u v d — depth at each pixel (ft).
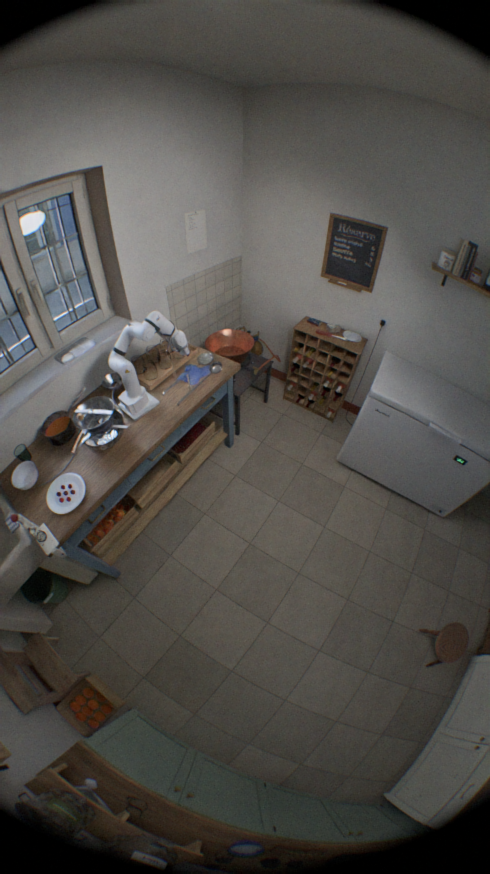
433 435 4.776
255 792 1.639
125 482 4.237
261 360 7.528
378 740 2.590
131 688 3.664
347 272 5.626
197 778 1.717
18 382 3.980
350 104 2.477
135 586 5.189
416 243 4.173
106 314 5.026
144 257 4.501
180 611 4.899
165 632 4.579
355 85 1.992
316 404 8.259
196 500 6.608
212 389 5.044
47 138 1.633
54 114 1.369
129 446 4.202
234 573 5.474
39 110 1.137
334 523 6.181
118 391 5.032
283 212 5.392
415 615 4.515
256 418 8.324
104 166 2.683
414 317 5.354
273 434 7.933
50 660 3.242
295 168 4.360
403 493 6.356
